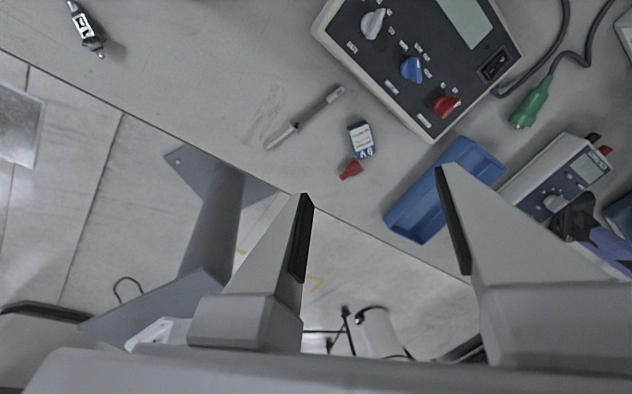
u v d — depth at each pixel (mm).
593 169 369
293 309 70
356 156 343
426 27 238
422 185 379
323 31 231
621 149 409
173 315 580
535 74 325
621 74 339
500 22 243
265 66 283
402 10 228
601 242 404
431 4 228
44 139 1141
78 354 51
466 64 260
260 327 56
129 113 294
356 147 331
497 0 275
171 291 536
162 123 303
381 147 355
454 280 2116
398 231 418
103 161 1226
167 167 1281
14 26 240
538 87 323
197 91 289
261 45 272
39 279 1579
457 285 2161
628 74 340
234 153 334
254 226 1553
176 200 1390
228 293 68
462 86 272
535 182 376
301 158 350
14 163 1181
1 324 1499
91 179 1268
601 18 293
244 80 288
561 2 284
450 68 260
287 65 285
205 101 296
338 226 1635
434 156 374
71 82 270
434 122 291
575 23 297
